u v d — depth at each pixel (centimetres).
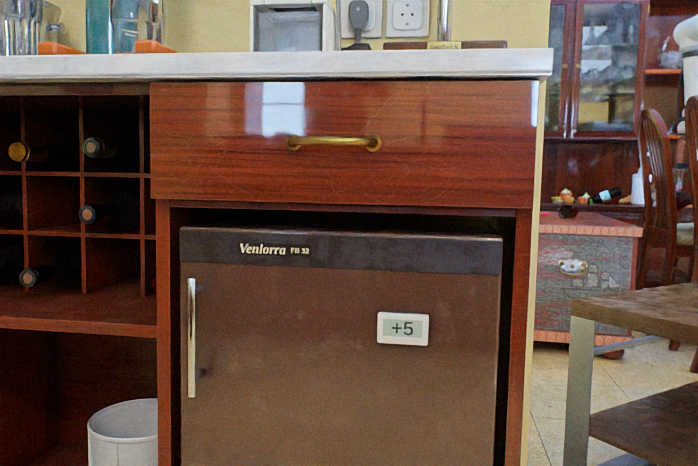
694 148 241.3
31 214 106.1
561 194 415.2
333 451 81.5
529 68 69.5
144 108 99.0
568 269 234.9
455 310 77.2
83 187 102.8
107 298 101.4
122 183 115.2
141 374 130.4
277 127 76.6
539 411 182.5
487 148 72.6
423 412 79.0
